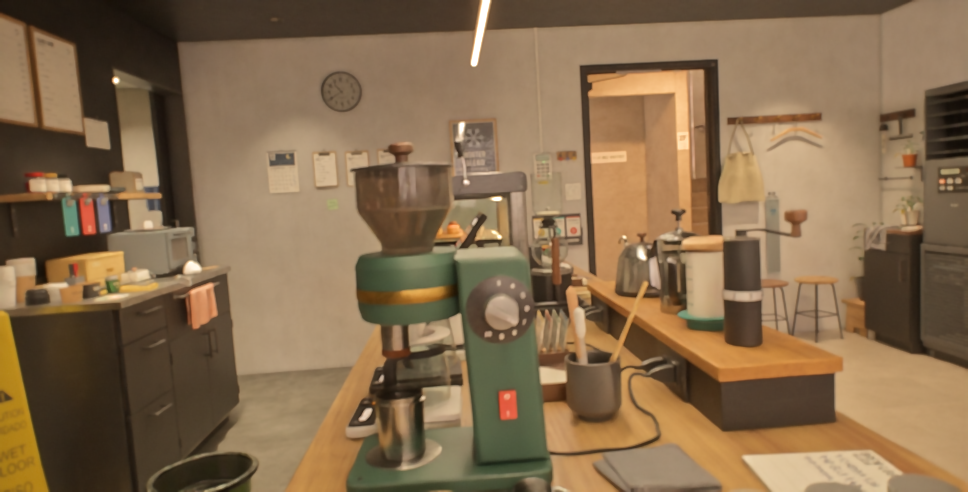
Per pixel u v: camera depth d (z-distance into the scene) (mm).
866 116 4693
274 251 4457
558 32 4474
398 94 4428
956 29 3965
